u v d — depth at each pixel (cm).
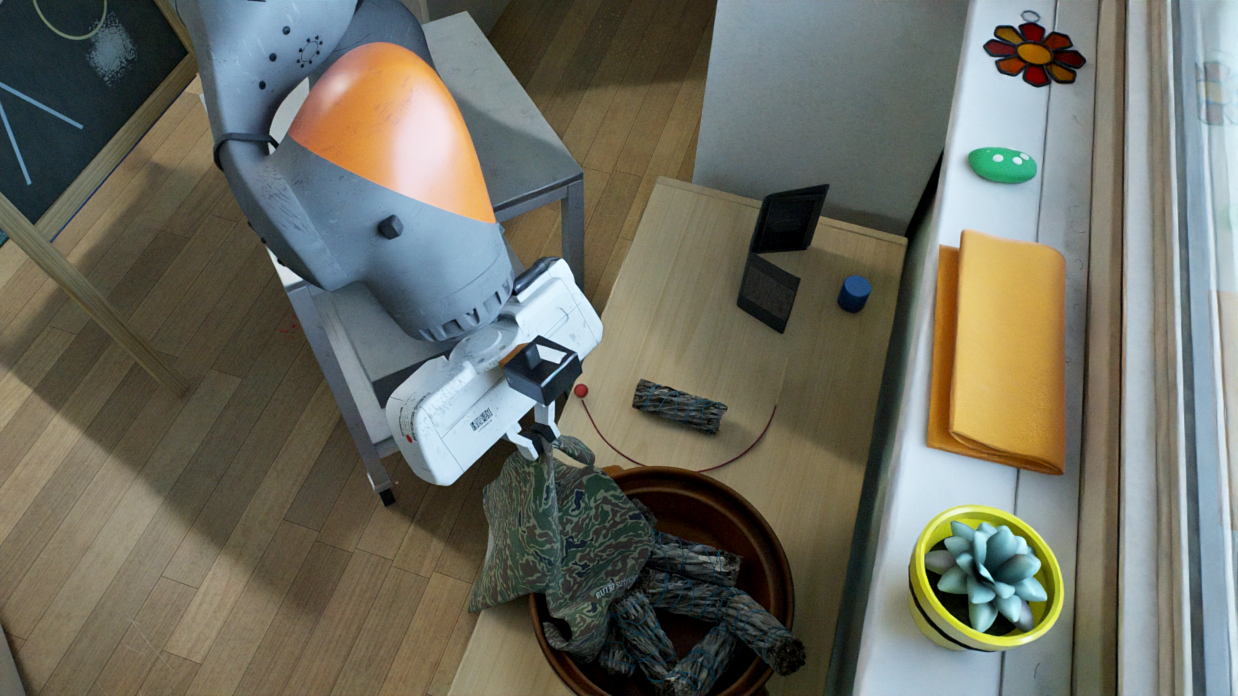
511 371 67.5
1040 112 71.8
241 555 180.5
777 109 113.8
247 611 174.4
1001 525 47.4
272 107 66.4
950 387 56.6
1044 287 59.1
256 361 205.6
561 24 273.7
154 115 183.2
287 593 176.5
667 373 106.2
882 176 117.1
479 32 156.3
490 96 147.5
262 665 169.0
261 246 224.0
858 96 108.5
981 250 60.5
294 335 209.7
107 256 221.3
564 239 152.2
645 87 259.0
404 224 60.6
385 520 185.2
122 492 187.4
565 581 86.1
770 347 108.5
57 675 167.2
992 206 66.2
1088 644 47.1
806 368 107.0
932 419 55.4
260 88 64.2
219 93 61.7
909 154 113.0
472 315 66.9
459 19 158.2
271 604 175.3
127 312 212.2
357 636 172.3
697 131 249.6
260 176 60.1
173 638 171.3
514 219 230.6
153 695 165.6
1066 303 61.4
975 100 72.4
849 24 101.3
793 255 116.4
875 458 107.5
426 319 65.8
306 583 177.7
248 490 188.2
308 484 189.2
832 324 110.6
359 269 62.8
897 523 52.4
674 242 117.2
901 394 102.2
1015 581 43.8
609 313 110.8
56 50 162.6
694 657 82.9
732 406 103.9
